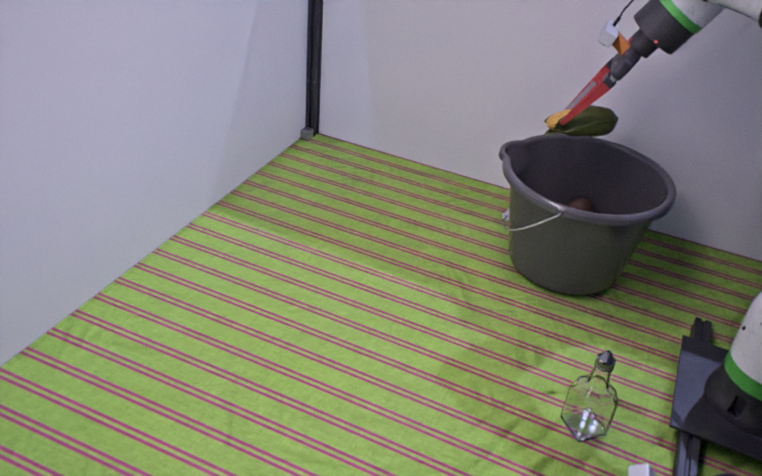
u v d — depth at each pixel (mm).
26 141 1143
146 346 1305
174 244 1561
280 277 1498
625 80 1625
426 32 1766
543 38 1655
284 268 1524
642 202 1549
